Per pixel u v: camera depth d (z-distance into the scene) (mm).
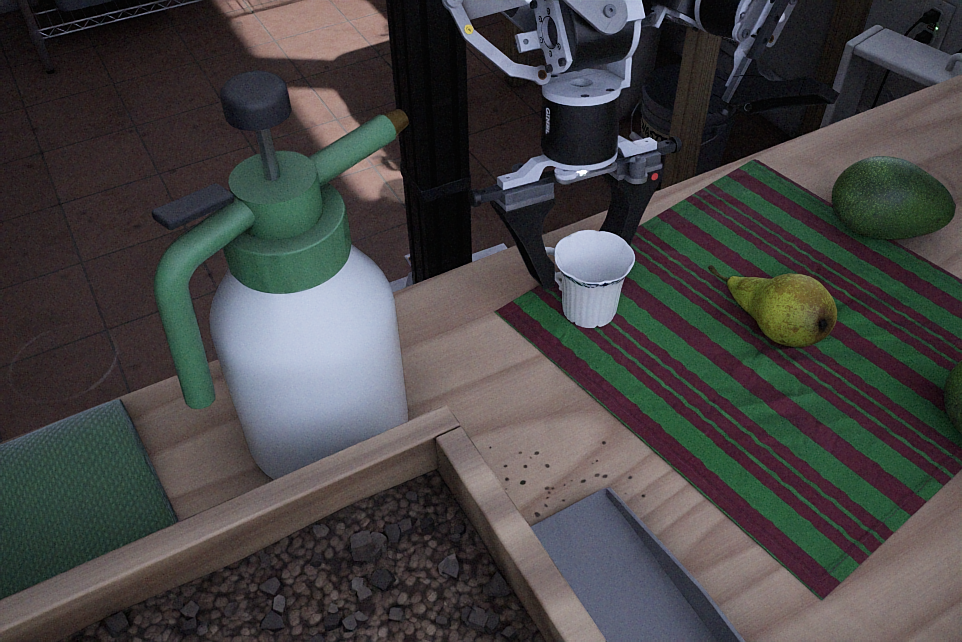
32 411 1816
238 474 633
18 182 2336
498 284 762
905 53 1755
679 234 802
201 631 469
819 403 669
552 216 2219
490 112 2534
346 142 521
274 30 2865
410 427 522
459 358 705
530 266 720
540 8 607
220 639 467
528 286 760
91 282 2074
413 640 465
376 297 549
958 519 602
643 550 579
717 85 2261
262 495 492
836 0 2155
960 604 561
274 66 2716
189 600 483
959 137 900
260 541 500
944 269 769
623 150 681
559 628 438
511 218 657
